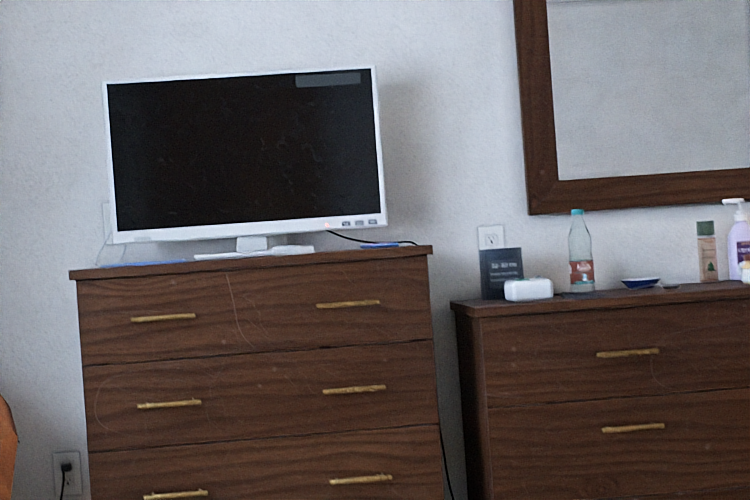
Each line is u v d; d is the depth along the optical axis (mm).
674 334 3690
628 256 4188
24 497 4053
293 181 3925
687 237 4202
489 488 3692
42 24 4059
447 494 4146
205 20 4094
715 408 3698
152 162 3895
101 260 4071
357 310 3670
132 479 3625
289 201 3924
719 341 3700
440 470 3686
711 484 3697
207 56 4095
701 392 3696
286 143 3924
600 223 4182
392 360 3676
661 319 3688
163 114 3898
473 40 4154
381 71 4133
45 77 4060
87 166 4068
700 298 3684
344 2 4125
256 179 3917
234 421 3645
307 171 3928
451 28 4149
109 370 3621
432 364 3684
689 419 3693
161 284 3631
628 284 4035
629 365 3681
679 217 4200
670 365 3690
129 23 4078
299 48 4115
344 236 4042
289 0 4113
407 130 4139
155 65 4083
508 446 3657
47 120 4060
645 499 3684
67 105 4064
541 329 3664
